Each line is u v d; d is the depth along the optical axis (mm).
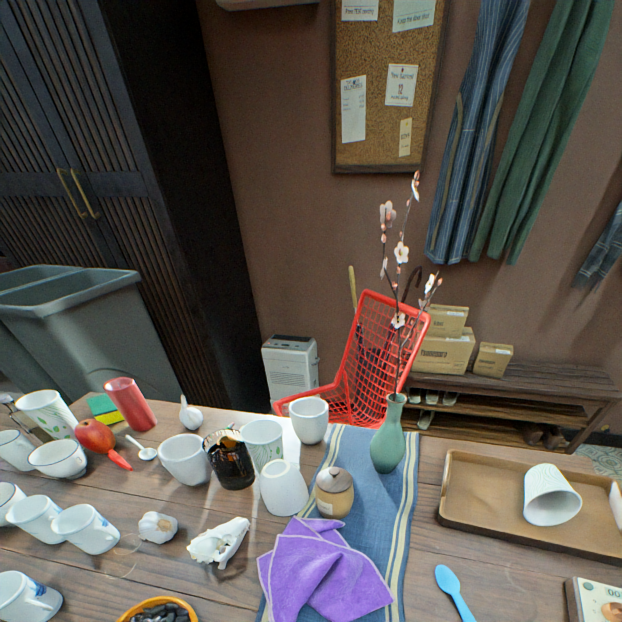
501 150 1051
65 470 540
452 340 1342
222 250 1310
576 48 835
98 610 408
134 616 359
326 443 639
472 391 1453
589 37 797
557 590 419
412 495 537
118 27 766
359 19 912
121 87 812
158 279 1195
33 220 1131
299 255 1430
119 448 636
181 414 644
